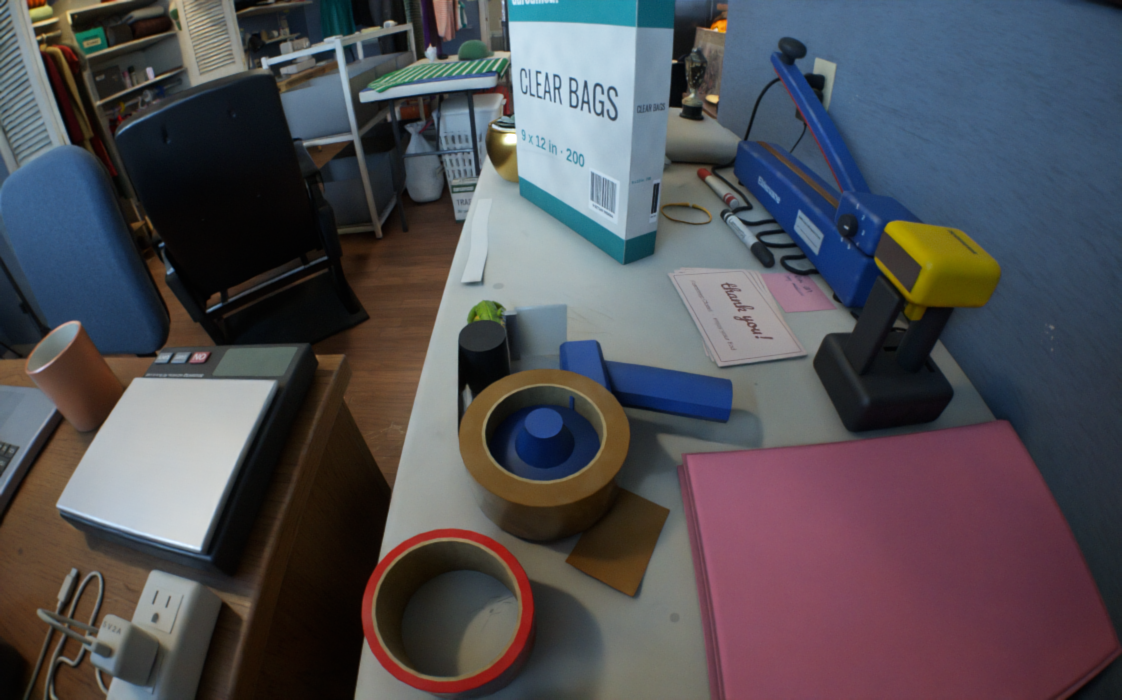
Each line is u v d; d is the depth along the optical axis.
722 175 0.743
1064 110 0.198
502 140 0.653
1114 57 0.125
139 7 2.057
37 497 0.265
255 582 0.241
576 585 0.255
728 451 0.314
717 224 0.596
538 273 0.512
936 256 0.223
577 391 0.307
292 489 0.300
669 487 0.304
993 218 0.322
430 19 2.603
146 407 0.304
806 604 0.217
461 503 0.302
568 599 0.249
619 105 0.410
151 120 0.742
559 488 0.252
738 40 0.910
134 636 0.153
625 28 0.353
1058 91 0.198
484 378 0.358
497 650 0.226
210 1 2.076
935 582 0.205
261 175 1.059
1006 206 0.301
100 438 0.276
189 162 0.883
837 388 0.332
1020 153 0.267
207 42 2.266
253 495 0.273
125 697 0.142
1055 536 0.195
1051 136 0.222
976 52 0.286
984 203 0.332
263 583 0.244
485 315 0.407
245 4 2.372
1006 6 0.221
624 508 0.293
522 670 0.215
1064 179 0.219
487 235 0.585
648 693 0.201
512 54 0.533
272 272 2.015
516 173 0.690
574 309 0.459
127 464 0.258
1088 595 0.149
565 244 0.559
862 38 0.480
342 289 1.749
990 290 0.226
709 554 0.251
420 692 0.206
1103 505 0.178
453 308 0.470
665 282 0.490
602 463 0.263
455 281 0.508
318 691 0.295
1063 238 0.232
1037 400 0.273
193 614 0.195
